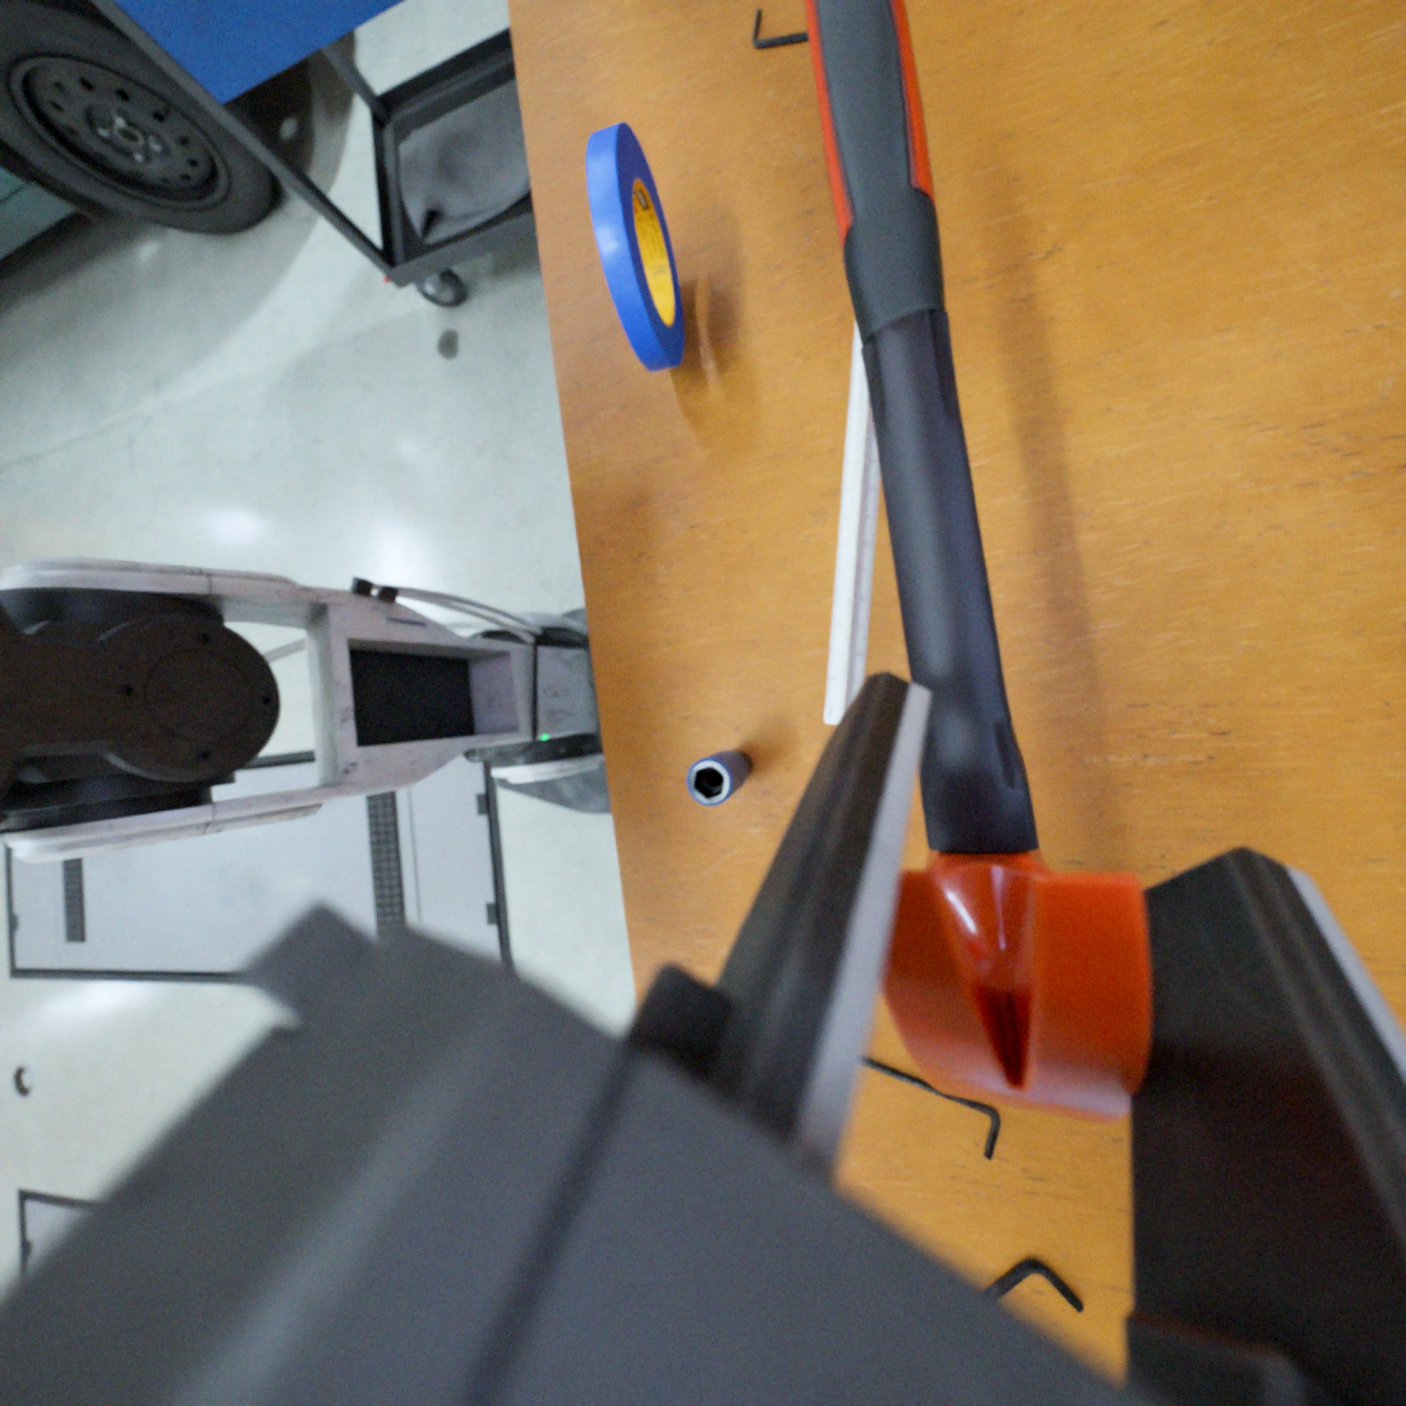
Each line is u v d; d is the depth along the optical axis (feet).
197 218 5.177
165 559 5.610
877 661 1.225
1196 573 1.068
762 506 1.305
